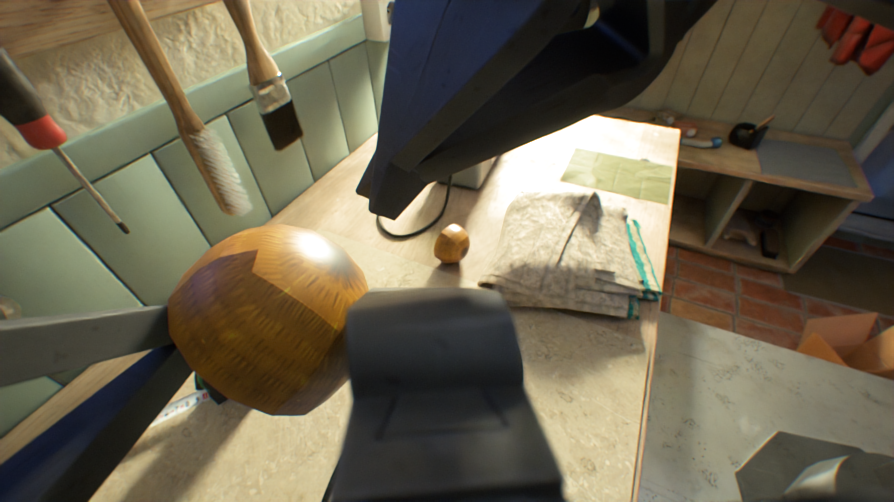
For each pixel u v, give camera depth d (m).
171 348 0.098
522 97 0.088
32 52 0.328
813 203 1.558
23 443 0.393
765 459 0.447
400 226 0.614
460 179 0.663
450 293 0.054
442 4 0.071
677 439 0.474
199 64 0.479
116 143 0.417
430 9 0.073
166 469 0.367
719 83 1.583
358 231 0.609
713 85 1.597
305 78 0.627
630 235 0.551
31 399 0.417
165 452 0.378
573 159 0.733
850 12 0.066
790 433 0.466
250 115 0.556
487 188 0.678
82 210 0.408
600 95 0.086
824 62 1.401
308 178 0.702
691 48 1.551
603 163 0.719
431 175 0.098
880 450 0.457
